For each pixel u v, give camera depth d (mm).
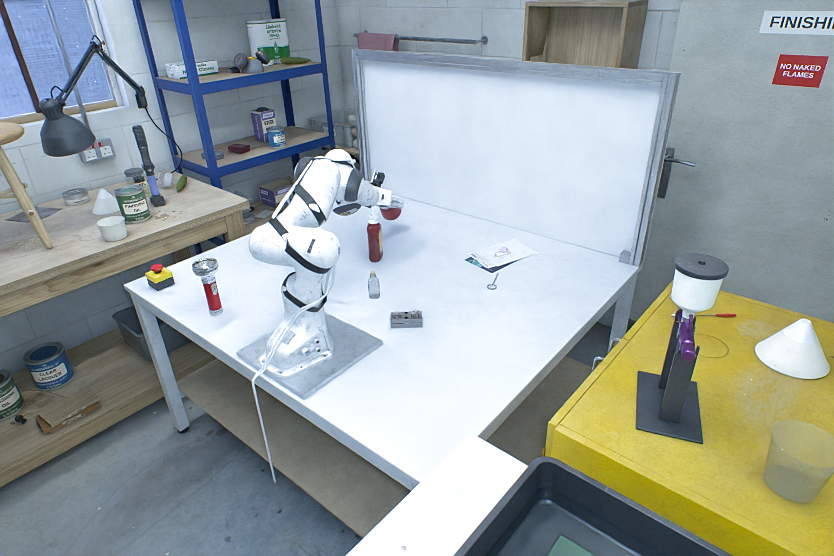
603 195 2034
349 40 3426
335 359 1558
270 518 1977
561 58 2561
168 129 2795
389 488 1794
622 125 1888
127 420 2444
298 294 1466
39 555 1876
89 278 2046
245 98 3116
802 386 1056
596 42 2427
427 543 897
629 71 1766
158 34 2660
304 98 3424
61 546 1904
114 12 2489
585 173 2046
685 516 859
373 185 2093
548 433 1006
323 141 3131
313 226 1526
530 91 2061
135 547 1891
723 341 1190
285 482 2116
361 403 1418
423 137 2491
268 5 3052
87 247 2048
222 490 2092
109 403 2341
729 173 2112
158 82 2671
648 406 1014
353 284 1968
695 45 2015
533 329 1687
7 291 1828
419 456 1256
